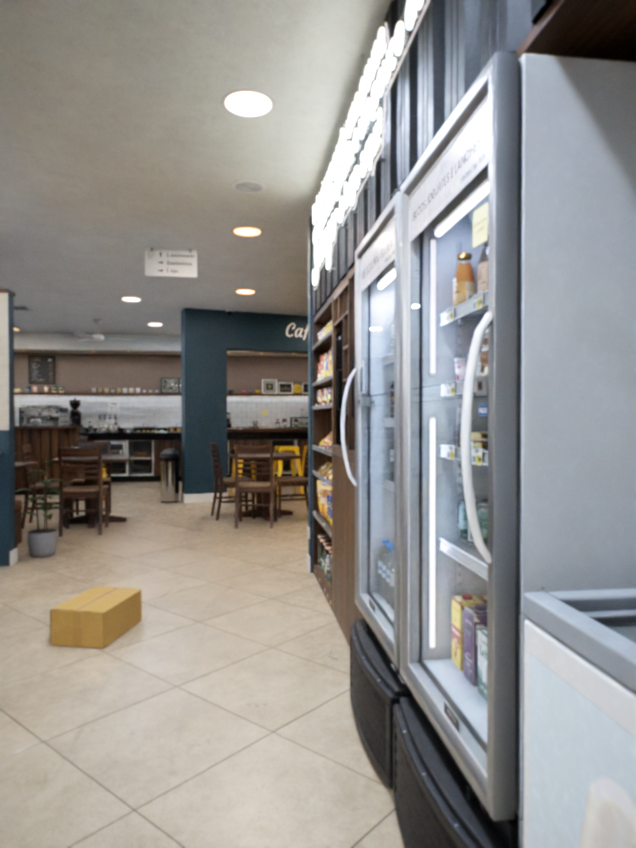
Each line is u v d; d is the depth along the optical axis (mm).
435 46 1751
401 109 2093
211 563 4956
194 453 8523
